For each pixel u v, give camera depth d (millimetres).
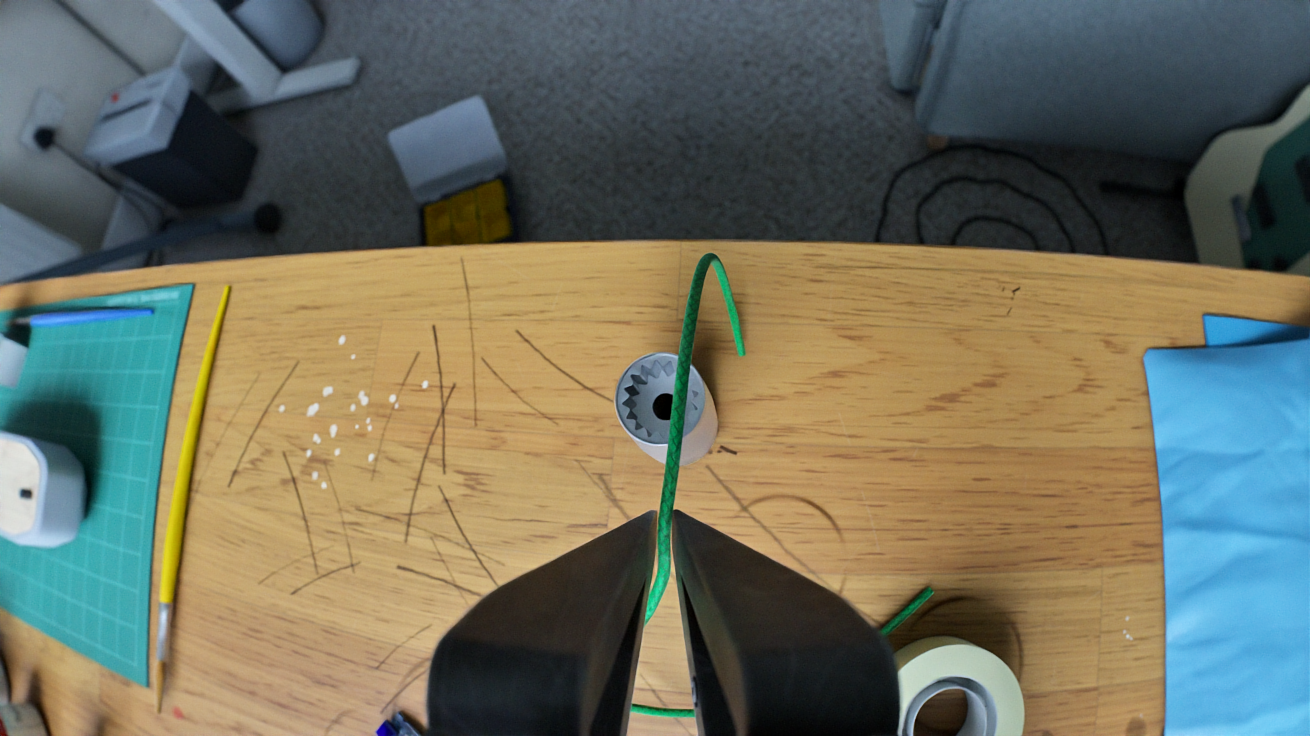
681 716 195
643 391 199
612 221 1139
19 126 924
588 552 106
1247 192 707
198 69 1458
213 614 239
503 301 255
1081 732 174
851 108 1128
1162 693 170
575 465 232
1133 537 189
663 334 240
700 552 107
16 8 841
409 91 1324
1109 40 700
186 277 295
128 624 243
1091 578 189
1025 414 209
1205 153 796
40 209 1018
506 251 261
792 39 1193
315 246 1249
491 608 79
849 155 1102
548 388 242
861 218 1065
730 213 1107
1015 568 196
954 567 200
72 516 246
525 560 225
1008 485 204
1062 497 199
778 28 1207
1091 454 201
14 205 944
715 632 82
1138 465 196
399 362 256
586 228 1144
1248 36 587
